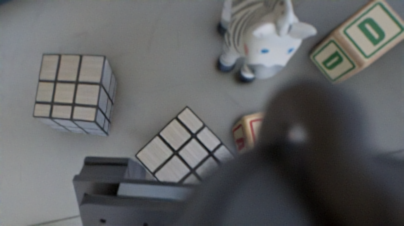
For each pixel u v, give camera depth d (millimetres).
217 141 200
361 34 184
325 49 204
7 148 296
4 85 289
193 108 254
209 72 247
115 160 146
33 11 274
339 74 209
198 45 246
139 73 260
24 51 281
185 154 205
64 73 217
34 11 274
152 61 256
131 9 254
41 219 297
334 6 218
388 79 215
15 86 287
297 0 221
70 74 216
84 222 132
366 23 183
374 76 217
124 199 122
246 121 210
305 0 222
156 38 253
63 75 217
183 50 249
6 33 283
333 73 214
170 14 247
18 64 284
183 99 255
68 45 271
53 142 285
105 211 123
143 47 256
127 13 255
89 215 127
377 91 218
